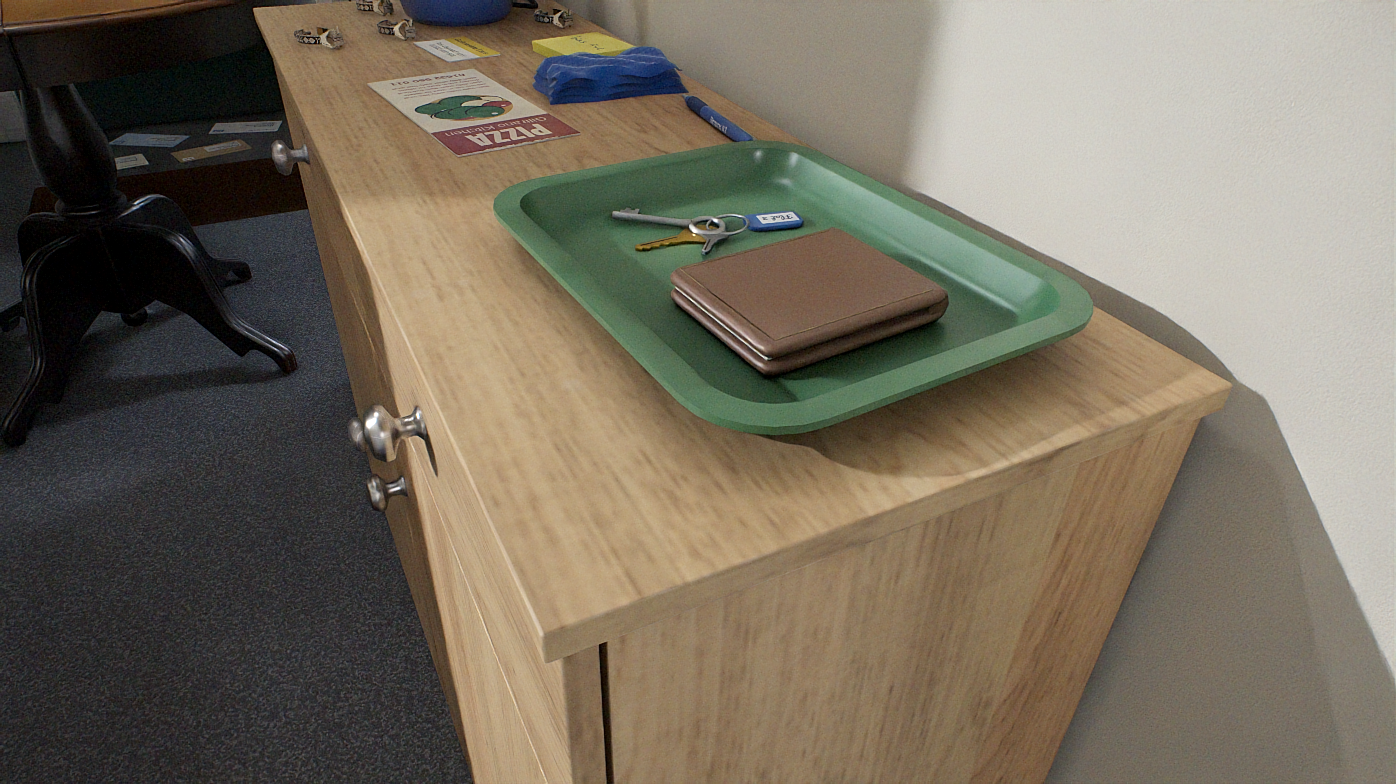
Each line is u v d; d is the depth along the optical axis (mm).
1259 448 426
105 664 1224
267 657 1240
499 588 399
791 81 704
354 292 769
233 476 1557
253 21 1396
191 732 1141
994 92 520
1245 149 397
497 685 504
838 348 411
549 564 307
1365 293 368
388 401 722
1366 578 395
